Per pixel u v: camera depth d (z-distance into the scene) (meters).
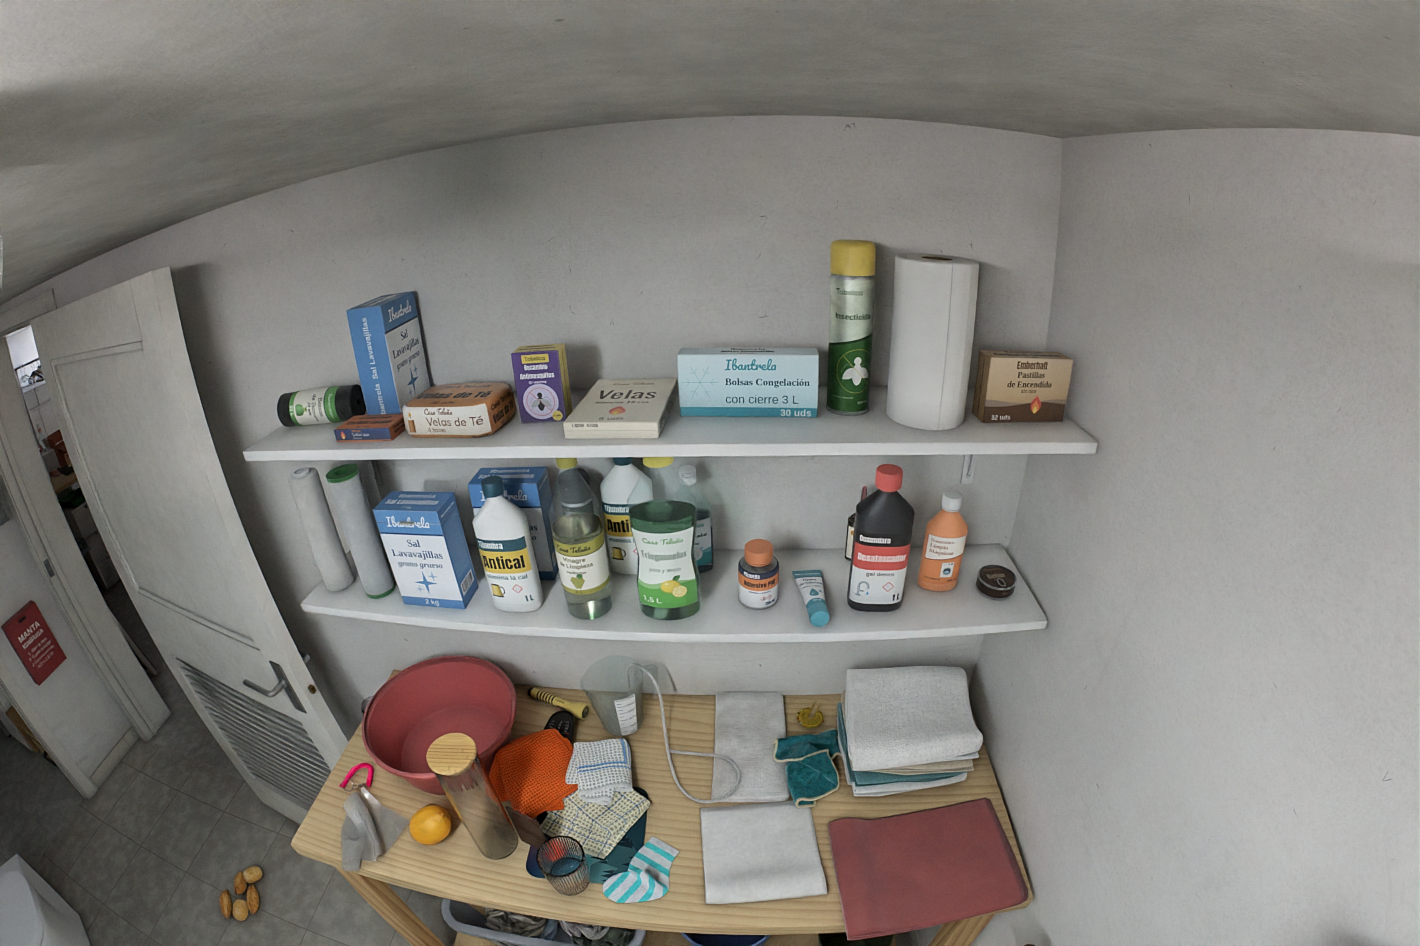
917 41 0.358
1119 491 0.703
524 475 0.987
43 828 1.213
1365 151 0.242
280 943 1.227
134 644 2.131
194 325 0.977
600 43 0.369
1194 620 0.524
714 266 0.903
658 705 1.264
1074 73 0.372
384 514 0.890
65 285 0.934
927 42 0.357
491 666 1.213
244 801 1.714
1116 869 0.576
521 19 0.291
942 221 0.847
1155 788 0.541
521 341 0.971
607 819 0.968
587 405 0.850
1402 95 0.146
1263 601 0.415
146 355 0.792
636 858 0.912
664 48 0.398
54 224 0.409
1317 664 0.329
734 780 1.062
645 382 0.937
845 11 0.303
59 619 1.525
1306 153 0.311
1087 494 0.792
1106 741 0.674
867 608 0.926
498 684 1.195
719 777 1.073
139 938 1.025
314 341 0.985
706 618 0.938
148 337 0.771
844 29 0.344
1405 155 0.202
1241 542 0.456
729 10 0.308
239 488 1.147
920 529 1.081
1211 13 0.178
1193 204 0.495
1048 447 0.740
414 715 1.177
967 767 0.970
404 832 0.925
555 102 0.591
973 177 0.812
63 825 1.279
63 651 1.519
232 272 0.927
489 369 0.995
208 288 0.942
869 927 0.746
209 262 0.918
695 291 0.922
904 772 0.984
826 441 0.762
